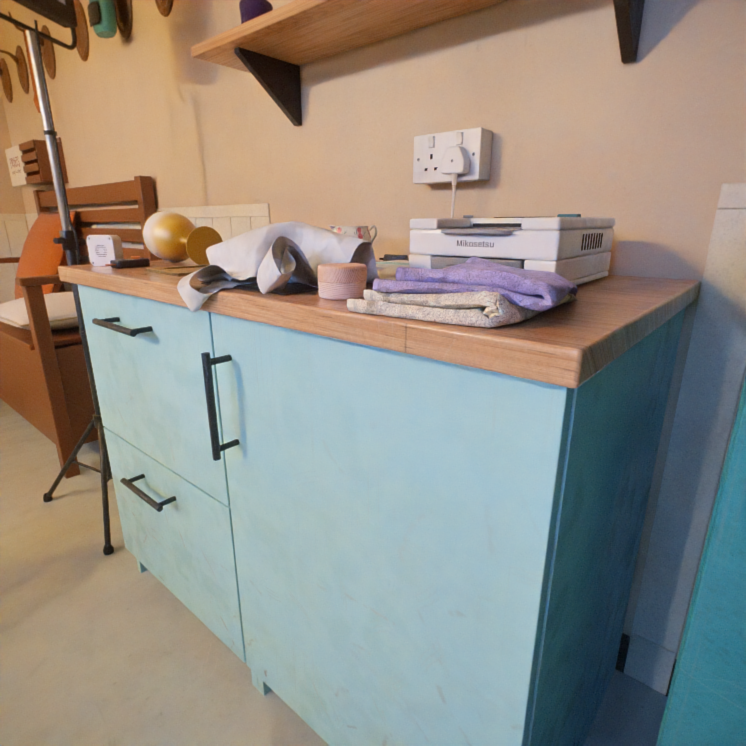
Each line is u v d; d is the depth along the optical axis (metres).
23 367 1.720
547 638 0.459
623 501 0.638
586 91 0.755
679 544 0.812
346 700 0.663
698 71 0.661
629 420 0.562
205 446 0.769
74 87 1.925
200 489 0.822
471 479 0.438
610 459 0.522
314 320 0.490
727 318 0.699
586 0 0.728
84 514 1.441
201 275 0.672
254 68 1.040
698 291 0.709
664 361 0.675
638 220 0.748
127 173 1.797
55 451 1.840
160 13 1.426
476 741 0.511
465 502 0.448
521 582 0.427
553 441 0.377
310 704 0.734
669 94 0.688
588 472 0.456
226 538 0.794
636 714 0.853
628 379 0.513
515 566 0.427
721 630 0.291
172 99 1.498
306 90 1.131
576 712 0.678
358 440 0.526
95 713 0.856
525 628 0.436
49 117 1.162
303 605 0.681
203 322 0.686
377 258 1.106
